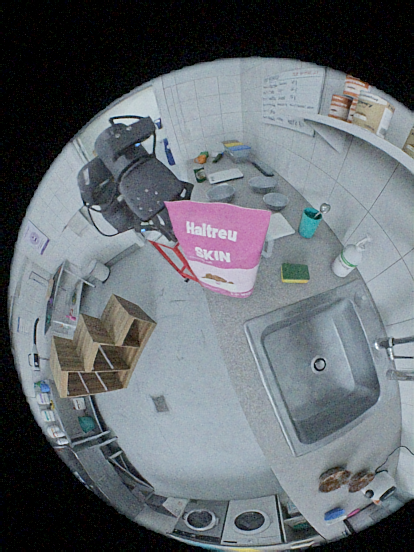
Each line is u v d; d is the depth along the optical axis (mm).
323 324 624
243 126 699
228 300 478
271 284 494
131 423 985
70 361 448
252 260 248
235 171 720
